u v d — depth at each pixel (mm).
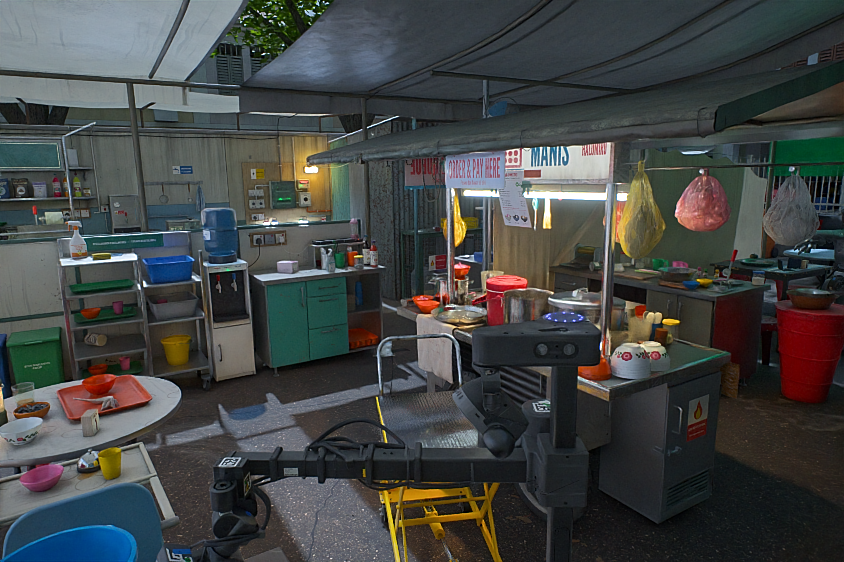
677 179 6029
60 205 7141
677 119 1425
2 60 3699
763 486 2925
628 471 2653
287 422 3791
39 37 3204
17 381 3796
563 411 910
